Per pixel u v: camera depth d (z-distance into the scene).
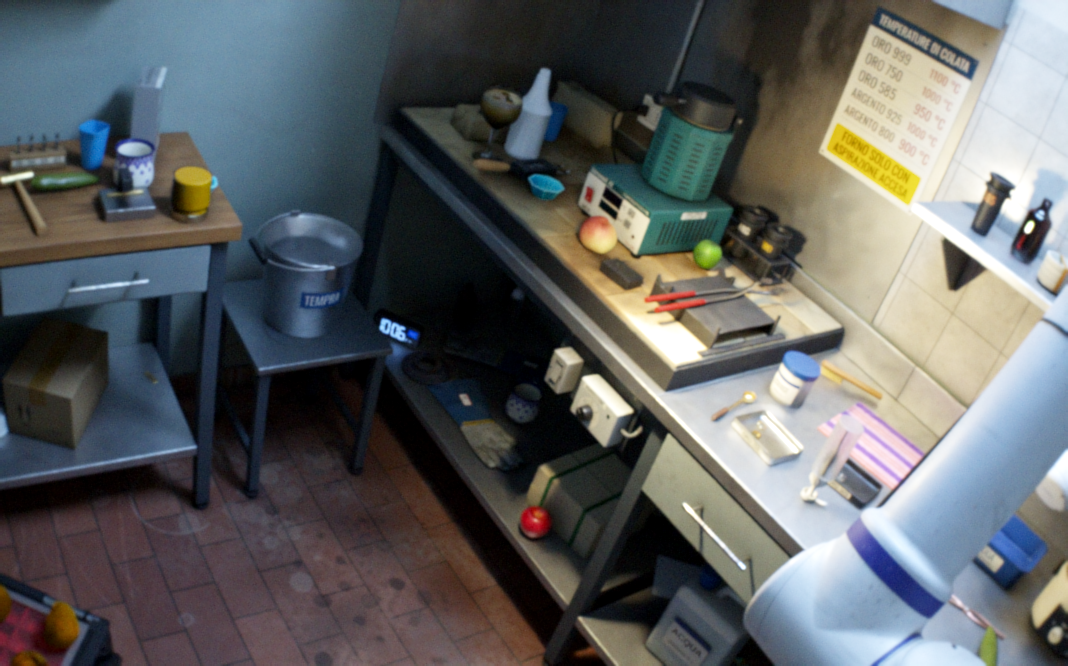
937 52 1.765
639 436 2.665
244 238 2.405
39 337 1.985
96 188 1.750
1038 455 0.871
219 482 2.343
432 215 2.762
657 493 1.732
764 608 0.992
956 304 1.826
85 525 2.054
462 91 2.531
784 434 1.693
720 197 2.352
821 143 2.067
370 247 2.610
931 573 0.901
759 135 2.217
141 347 2.337
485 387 2.655
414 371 2.608
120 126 1.979
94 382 2.035
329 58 2.223
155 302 2.345
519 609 2.292
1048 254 1.477
